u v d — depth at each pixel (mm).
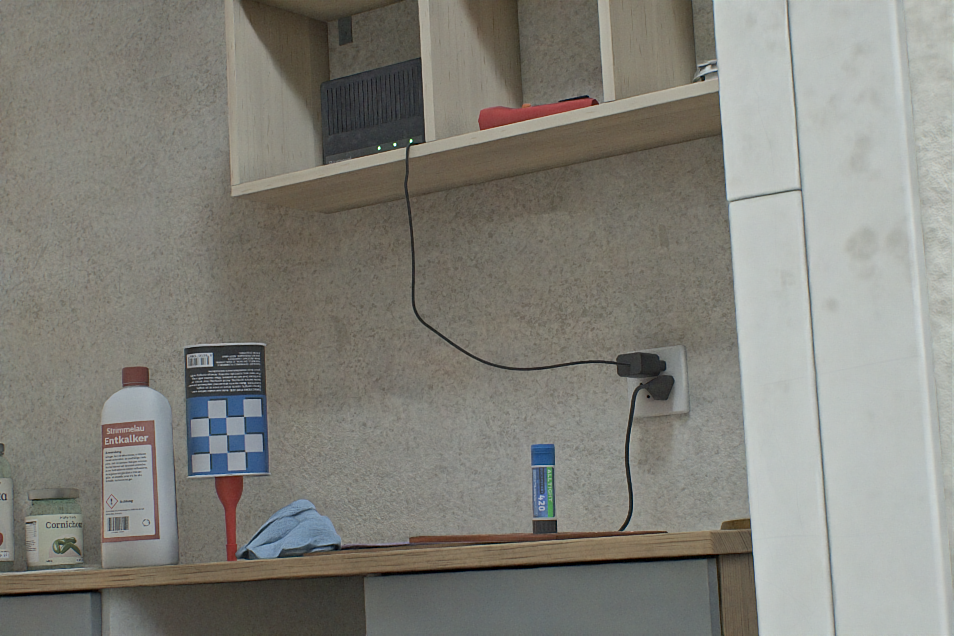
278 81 2729
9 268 3220
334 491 2756
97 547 3041
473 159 2486
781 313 414
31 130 3214
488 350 2611
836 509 403
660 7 2392
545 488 2024
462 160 2488
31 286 3184
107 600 2315
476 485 2606
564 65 2572
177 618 2399
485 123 2426
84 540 3060
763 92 421
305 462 2793
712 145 2426
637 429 2460
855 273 405
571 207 2548
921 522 392
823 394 407
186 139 2992
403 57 2741
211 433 2390
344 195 2673
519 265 2591
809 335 411
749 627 1852
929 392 394
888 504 396
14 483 3171
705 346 2410
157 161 3027
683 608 1818
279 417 2830
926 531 391
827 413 406
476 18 2544
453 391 2642
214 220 2942
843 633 400
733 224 423
